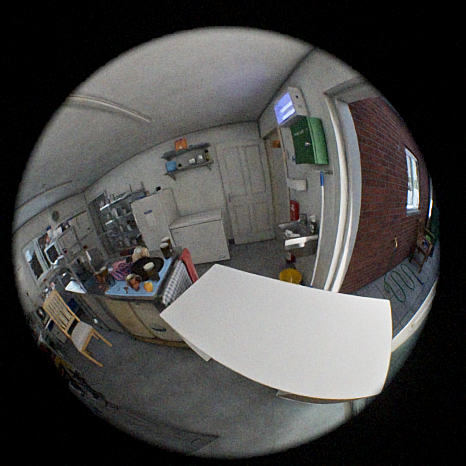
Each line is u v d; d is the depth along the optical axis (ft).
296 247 3.963
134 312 3.538
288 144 4.133
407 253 3.431
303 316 1.723
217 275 3.011
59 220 5.347
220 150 7.157
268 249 8.802
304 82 1.424
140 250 4.060
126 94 1.439
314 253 4.227
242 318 1.980
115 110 1.754
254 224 9.286
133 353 3.722
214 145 7.343
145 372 3.035
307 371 0.990
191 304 2.402
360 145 1.830
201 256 8.443
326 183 2.802
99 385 1.637
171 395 2.349
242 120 6.288
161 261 3.821
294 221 4.868
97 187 8.063
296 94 1.905
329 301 1.767
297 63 0.928
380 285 3.675
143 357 3.629
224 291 2.566
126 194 7.215
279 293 2.244
